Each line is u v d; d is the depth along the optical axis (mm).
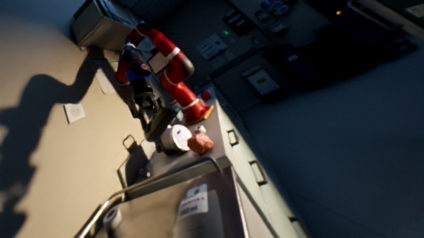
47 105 556
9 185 363
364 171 953
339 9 2424
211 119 776
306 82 2150
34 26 755
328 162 1127
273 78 2791
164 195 394
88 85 787
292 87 2582
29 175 401
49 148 475
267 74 2562
